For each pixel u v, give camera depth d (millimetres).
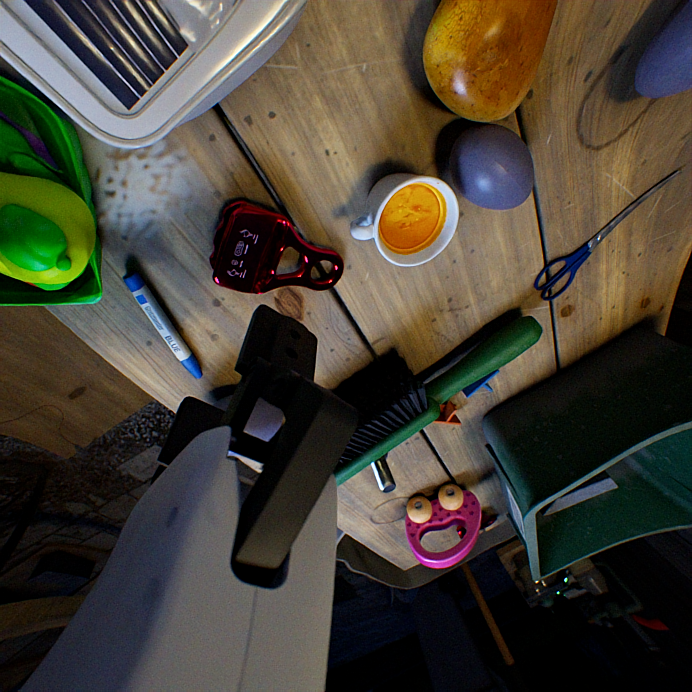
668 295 475
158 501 102
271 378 122
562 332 456
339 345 376
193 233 275
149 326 310
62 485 1493
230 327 331
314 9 211
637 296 458
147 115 136
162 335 305
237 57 132
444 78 213
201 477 92
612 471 720
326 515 107
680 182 363
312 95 240
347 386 402
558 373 517
